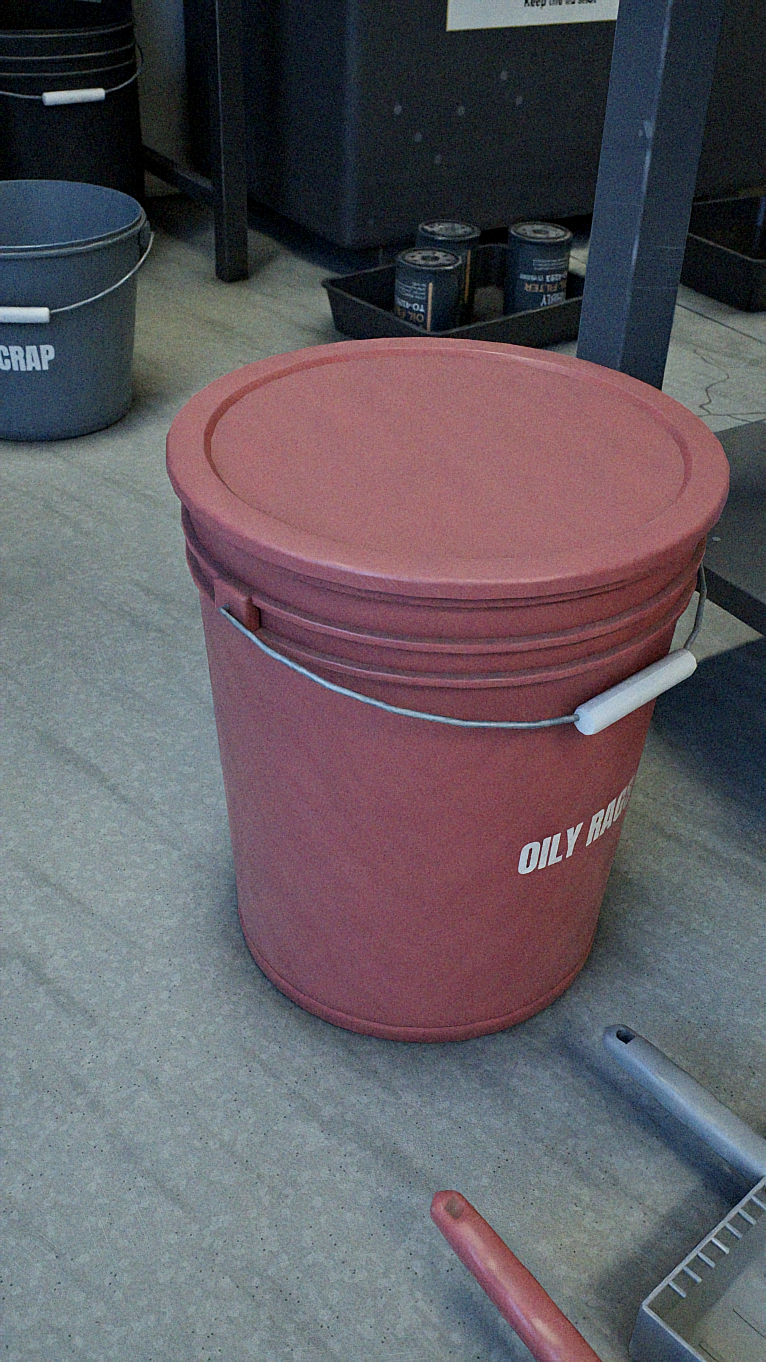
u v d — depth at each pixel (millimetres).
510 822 731
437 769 696
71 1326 690
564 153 2131
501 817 725
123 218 1593
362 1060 840
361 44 1841
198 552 701
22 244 1646
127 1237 733
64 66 1828
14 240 1641
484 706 670
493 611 632
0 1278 710
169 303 1978
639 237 894
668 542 647
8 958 899
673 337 1942
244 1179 766
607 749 736
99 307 1492
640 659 709
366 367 828
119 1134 788
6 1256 721
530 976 838
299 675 684
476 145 2031
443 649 639
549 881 782
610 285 929
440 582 610
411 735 682
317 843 758
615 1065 844
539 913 798
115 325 1529
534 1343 626
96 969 894
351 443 735
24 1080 817
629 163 878
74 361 1511
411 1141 792
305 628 662
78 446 1561
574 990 895
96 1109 802
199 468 694
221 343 1851
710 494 692
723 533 971
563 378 826
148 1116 799
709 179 2336
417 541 646
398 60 1883
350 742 696
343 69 1866
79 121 1883
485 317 1969
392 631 642
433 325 1776
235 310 1963
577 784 737
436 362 840
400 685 662
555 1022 872
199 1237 735
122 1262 721
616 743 742
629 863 1002
